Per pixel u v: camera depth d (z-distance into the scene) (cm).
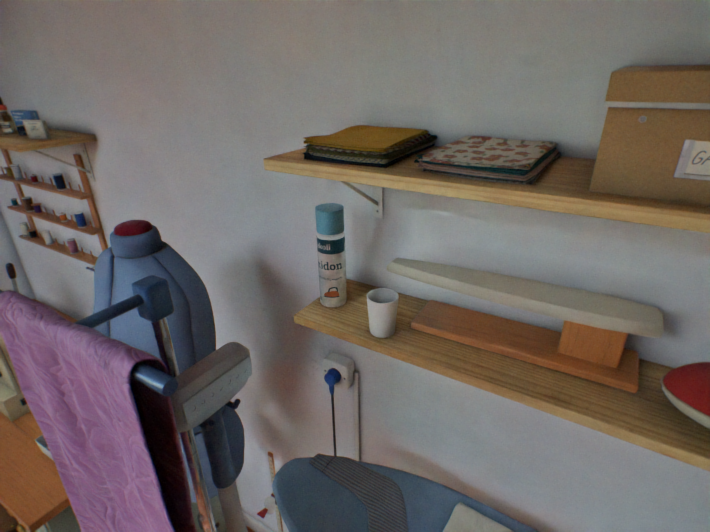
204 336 91.7
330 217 85.0
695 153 46.2
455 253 88.3
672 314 71.8
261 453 162.5
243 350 63.3
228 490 69.5
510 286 77.0
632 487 87.4
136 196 141.6
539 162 61.7
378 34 79.8
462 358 77.5
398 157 69.6
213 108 108.7
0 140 130.6
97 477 63.5
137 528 62.4
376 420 120.9
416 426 113.4
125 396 45.6
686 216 45.8
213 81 105.3
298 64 91.0
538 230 77.9
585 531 97.5
